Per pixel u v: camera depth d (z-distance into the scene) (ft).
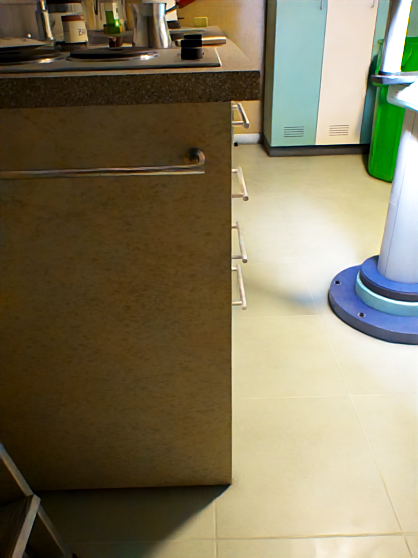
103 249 2.531
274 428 4.023
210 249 2.541
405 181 4.685
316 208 8.319
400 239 4.954
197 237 2.503
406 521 3.272
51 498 3.502
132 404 3.120
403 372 4.585
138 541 3.201
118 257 2.557
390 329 4.939
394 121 8.807
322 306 5.623
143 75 2.093
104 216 2.434
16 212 2.415
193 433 3.271
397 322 5.043
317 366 4.695
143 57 2.489
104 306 2.719
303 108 10.458
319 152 11.181
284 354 4.870
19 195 2.369
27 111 2.163
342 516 3.317
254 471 3.657
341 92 10.299
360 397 4.311
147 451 3.358
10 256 2.544
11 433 3.243
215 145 2.256
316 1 9.414
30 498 2.573
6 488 2.574
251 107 11.915
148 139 2.237
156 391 3.064
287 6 9.450
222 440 3.311
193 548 3.149
